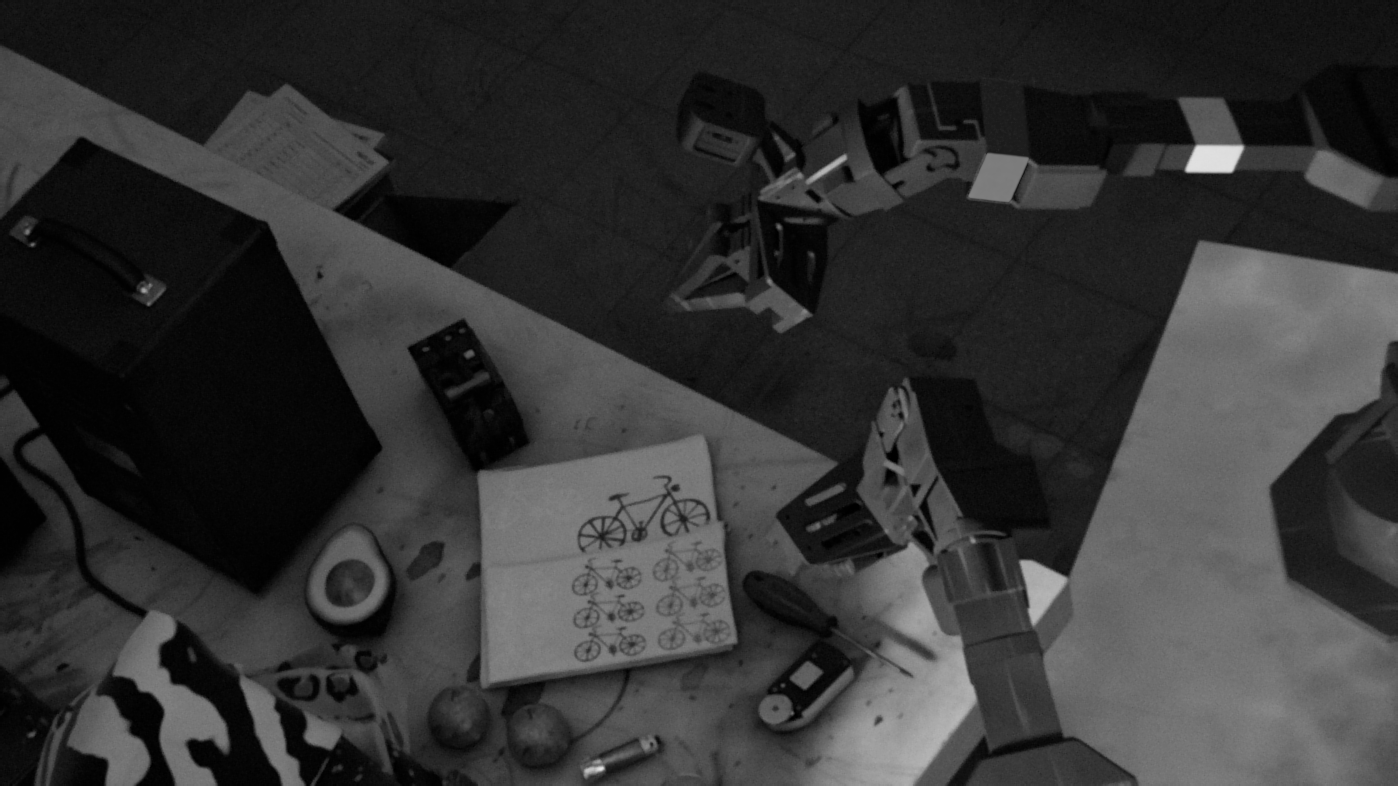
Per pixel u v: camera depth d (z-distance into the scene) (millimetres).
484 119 3232
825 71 3121
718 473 1761
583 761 1622
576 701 1672
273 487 1754
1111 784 1253
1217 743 1701
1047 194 1386
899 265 2887
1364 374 1859
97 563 1863
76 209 1696
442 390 1789
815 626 1639
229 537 1736
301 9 3474
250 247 1632
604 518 1754
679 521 1734
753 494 1742
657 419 1807
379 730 1515
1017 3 3107
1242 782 1678
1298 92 1439
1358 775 1660
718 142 1389
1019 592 1335
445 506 1809
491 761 1660
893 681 1616
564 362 1866
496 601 1720
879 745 1589
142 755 1420
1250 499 1817
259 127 2763
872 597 1661
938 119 1377
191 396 1644
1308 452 1819
